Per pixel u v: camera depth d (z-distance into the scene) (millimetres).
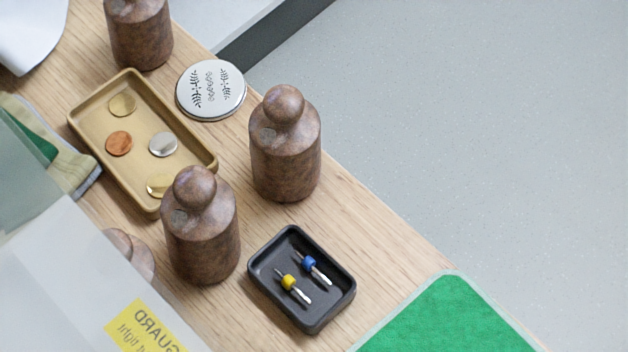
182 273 724
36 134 772
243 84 826
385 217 760
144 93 825
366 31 2084
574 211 1835
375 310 718
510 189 1865
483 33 2077
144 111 816
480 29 2083
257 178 759
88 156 769
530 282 1757
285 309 707
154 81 837
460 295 720
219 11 1874
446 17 2103
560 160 1898
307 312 714
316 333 704
